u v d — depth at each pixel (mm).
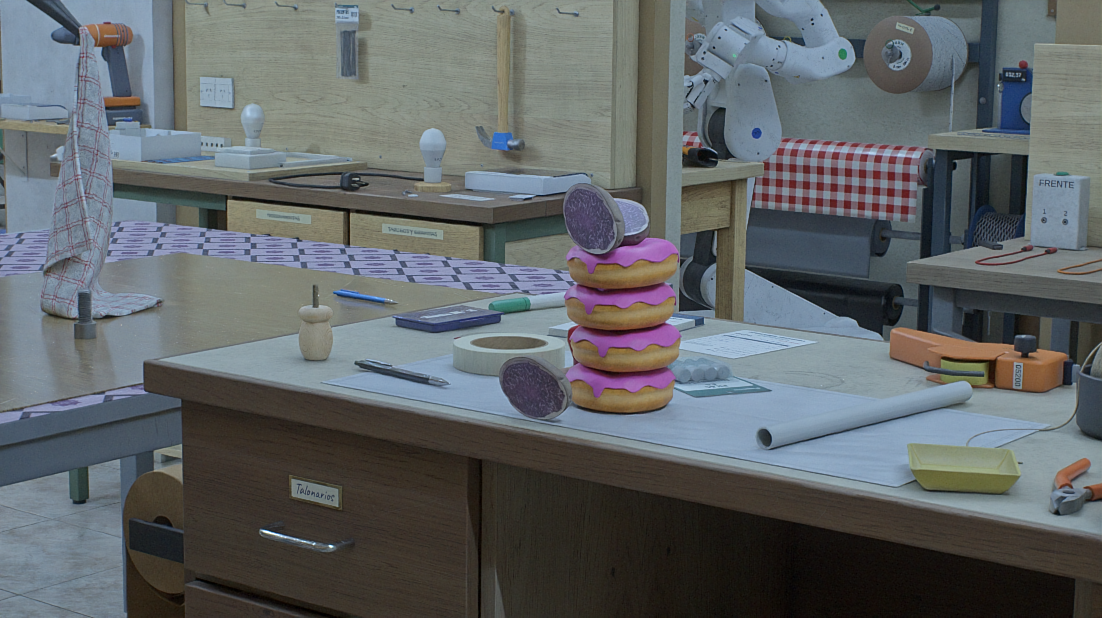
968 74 6402
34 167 5659
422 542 1894
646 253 1818
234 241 3732
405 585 1915
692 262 5515
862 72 6634
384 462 1912
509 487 1868
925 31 6149
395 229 4223
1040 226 3594
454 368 2057
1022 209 6297
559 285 3245
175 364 2066
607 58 4355
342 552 1962
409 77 4713
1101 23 3767
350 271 3371
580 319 1843
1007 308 3341
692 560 2135
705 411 1866
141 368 2509
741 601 2225
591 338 1842
